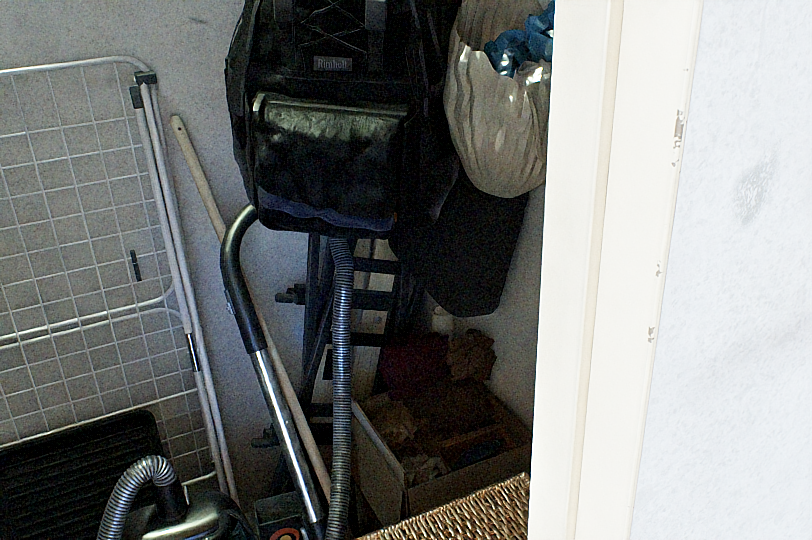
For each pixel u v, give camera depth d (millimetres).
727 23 423
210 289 1750
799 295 563
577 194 522
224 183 1662
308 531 1567
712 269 505
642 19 445
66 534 1704
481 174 1160
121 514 1351
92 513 1727
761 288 538
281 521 1633
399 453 1726
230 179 1664
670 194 459
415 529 1228
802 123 486
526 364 1589
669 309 502
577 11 477
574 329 565
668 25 428
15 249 1524
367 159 1184
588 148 500
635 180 483
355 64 1192
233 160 1650
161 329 1736
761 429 617
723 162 467
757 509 669
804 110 481
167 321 1735
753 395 591
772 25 439
